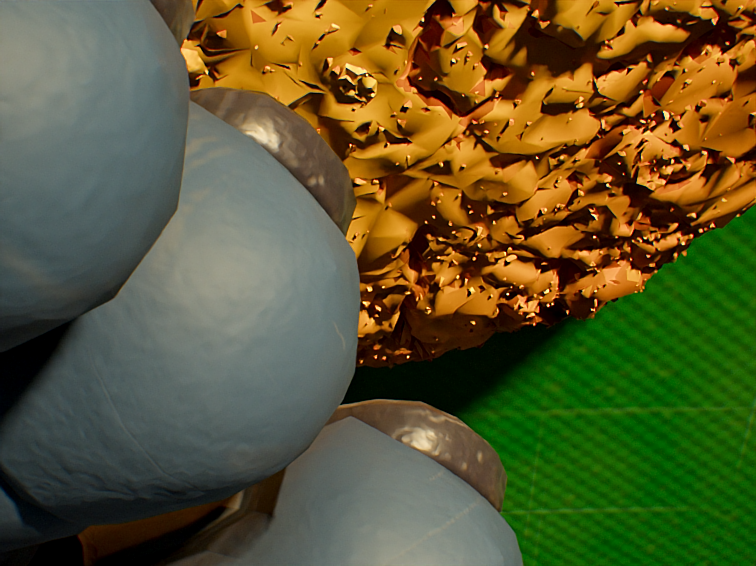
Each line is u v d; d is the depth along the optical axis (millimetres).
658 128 96
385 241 101
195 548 65
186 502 57
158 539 66
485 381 134
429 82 92
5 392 55
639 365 133
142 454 55
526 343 131
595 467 143
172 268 53
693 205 102
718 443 141
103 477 56
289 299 55
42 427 55
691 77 94
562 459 142
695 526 149
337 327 56
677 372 134
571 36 89
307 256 55
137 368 53
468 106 93
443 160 96
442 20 89
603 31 89
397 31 88
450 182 98
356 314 58
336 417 67
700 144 98
